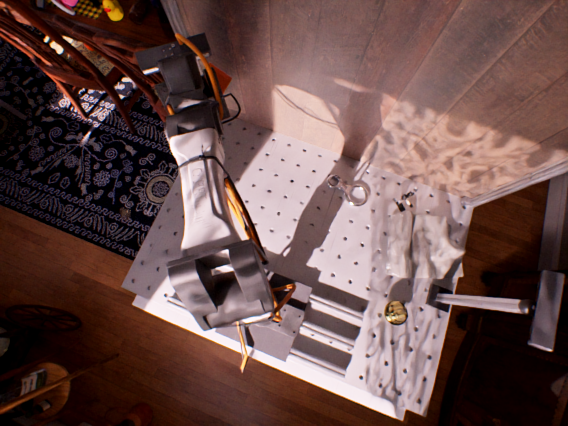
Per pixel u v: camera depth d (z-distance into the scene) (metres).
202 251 0.280
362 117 0.633
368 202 0.791
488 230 1.684
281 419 1.431
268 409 1.443
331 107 0.641
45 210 1.727
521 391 1.007
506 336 1.192
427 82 0.478
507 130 0.508
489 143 0.555
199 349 1.521
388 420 1.426
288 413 1.438
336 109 0.641
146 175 1.784
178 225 0.777
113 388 1.472
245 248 0.275
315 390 1.465
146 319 1.562
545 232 1.659
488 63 0.407
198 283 0.274
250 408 1.445
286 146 0.838
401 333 0.701
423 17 0.382
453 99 0.490
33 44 1.260
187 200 0.315
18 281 1.619
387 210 0.785
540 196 1.738
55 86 1.967
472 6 0.347
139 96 1.778
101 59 1.468
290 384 1.474
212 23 0.537
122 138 1.855
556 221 1.612
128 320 1.561
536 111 0.449
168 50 0.451
